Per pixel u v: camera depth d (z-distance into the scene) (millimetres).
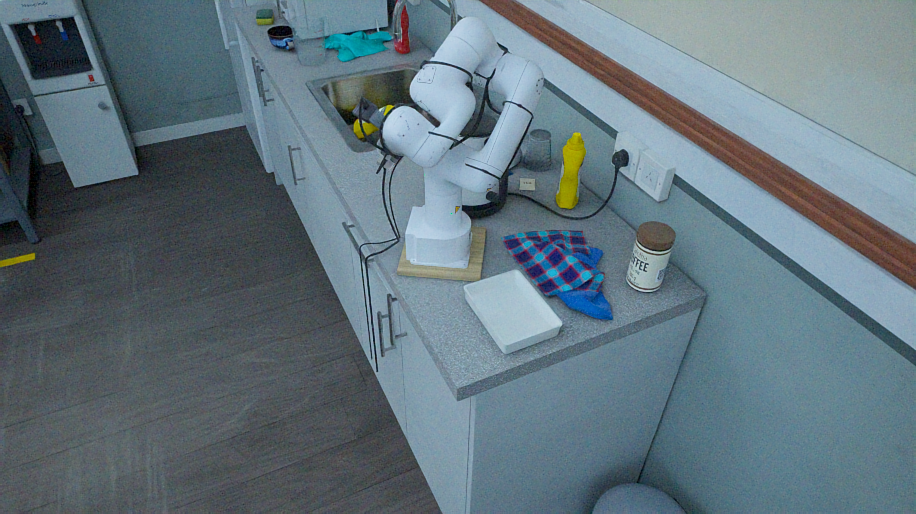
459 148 1243
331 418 2182
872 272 1013
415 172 1718
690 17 1246
